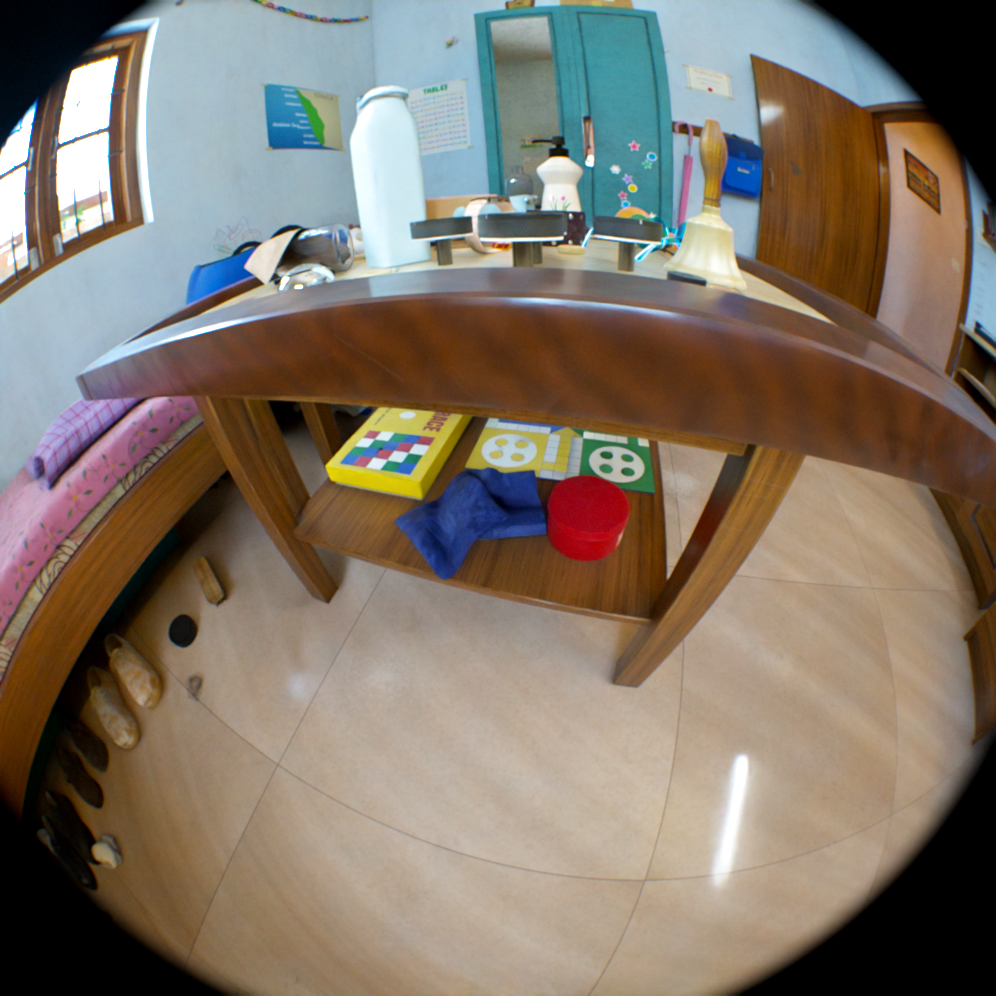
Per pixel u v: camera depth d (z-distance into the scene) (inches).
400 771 16.37
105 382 8.03
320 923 6.98
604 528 17.02
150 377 6.73
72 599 11.16
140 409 18.07
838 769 9.60
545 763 16.45
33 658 6.81
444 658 22.39
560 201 16.06
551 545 19.52
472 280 4.47
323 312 4.40
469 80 51.82
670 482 33.73
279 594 26.56
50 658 8.26
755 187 44.83
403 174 10.49
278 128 39.68
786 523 27.63
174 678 19.35
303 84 37.42
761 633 20.19
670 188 45.08
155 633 22.30
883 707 10.93
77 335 23.14
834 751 10.89
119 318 29.12
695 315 3.17
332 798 14.57
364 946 6.08
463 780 15.95
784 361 2.99
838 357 2.64
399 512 22.27
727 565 10.49
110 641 18.54
